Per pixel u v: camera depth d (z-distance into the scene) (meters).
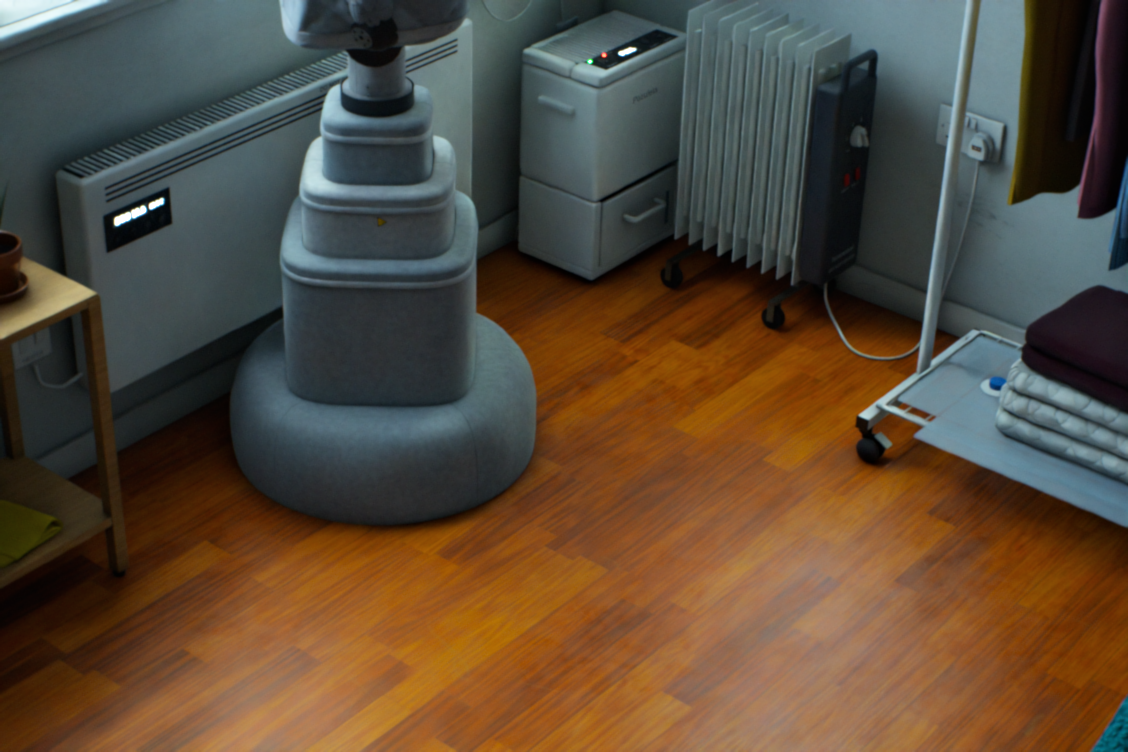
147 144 3.590
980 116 4.129
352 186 3.566
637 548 3.709
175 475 3.844
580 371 4.209
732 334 4.356
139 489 3.802
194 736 3.244
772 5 4.340
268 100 3.760
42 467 3.618
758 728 3.313
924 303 4.402
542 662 3.432
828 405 4.136
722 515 3.804
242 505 3.772
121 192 3.544
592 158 4.334
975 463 3.981
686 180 4.438
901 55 4.191
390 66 3.511
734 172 4.351
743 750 3.268
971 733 3.321
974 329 4.227
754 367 4.248
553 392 4.137
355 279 3.587
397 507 3.715
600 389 4.154
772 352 4.301
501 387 3.804
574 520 3.773
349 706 3.320
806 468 3.944
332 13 3.296
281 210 3.887
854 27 4.234
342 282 3.588
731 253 4.647
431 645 3.457
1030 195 3.515
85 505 3.528
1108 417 3.673
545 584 3.610
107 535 3.537
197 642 3.439
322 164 3.634
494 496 3.822
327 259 3.602
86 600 3.520
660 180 4.554
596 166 4.343
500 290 4.477
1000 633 3.542
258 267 3.895
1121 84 3.318
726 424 4.063
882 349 4.329
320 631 3.477
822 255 4.259
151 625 3.471
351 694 3.345
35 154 3.486
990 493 3.897
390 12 3.288
